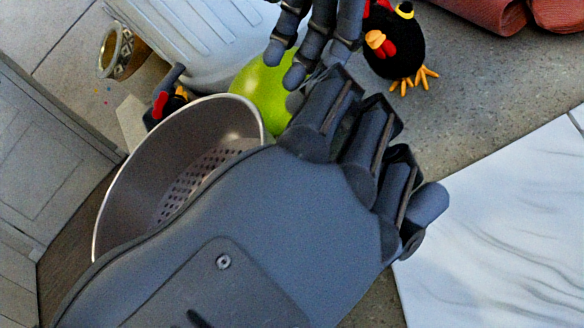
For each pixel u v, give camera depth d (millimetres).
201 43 448
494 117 290
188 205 103
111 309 88
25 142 2391
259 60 329
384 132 135
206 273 92
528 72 292
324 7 218
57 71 1828
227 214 98
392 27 291
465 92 318
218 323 91
